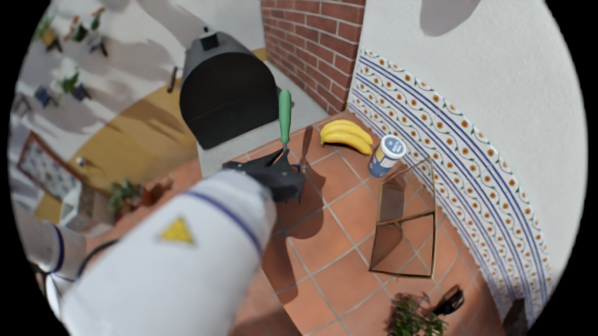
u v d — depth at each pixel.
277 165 0.270
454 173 0.328
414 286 0.282
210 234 0.085
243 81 0.546
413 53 0.317
